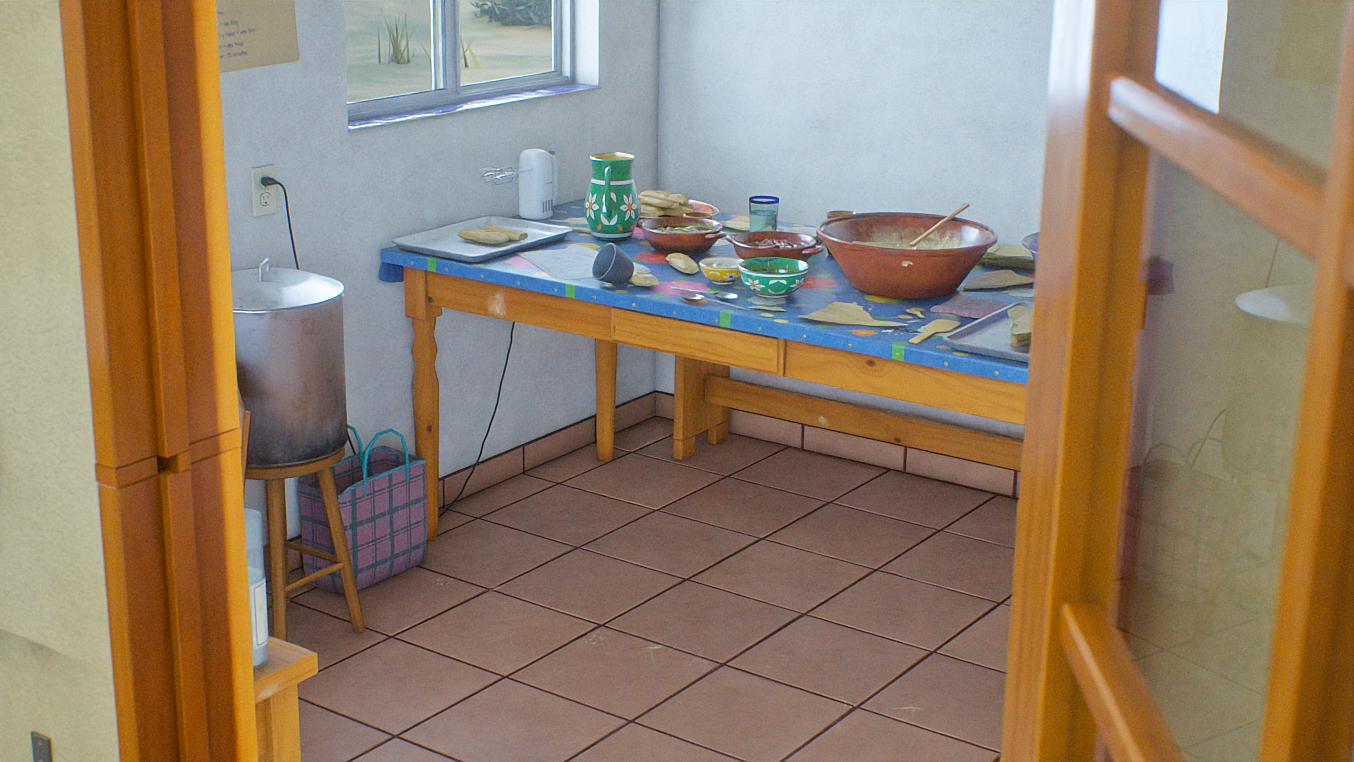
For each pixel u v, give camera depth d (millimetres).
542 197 4851
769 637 4193
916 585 4491
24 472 1790
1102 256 985
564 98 5089
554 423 5317
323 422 3915
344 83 4378
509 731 3739
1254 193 699
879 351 3774
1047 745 1069
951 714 3840
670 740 3713
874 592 4446
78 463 1737
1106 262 986
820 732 3760
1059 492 1024
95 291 1658
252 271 3965
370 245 4550
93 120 1613
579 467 5277
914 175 5042
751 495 5077
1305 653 644
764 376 5479
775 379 5459
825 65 5120
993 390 3701
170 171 1679
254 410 3838
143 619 1762
